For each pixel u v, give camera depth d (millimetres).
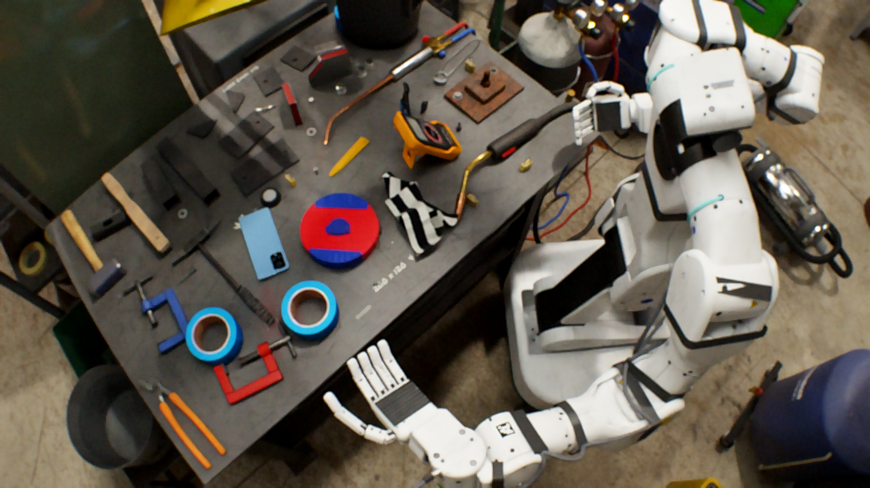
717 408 1921
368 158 1291
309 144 1302
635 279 1064
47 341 1919
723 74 667
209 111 1337
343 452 1831
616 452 1855
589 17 1364
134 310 1121
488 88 1344
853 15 2952
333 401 835
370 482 1793
